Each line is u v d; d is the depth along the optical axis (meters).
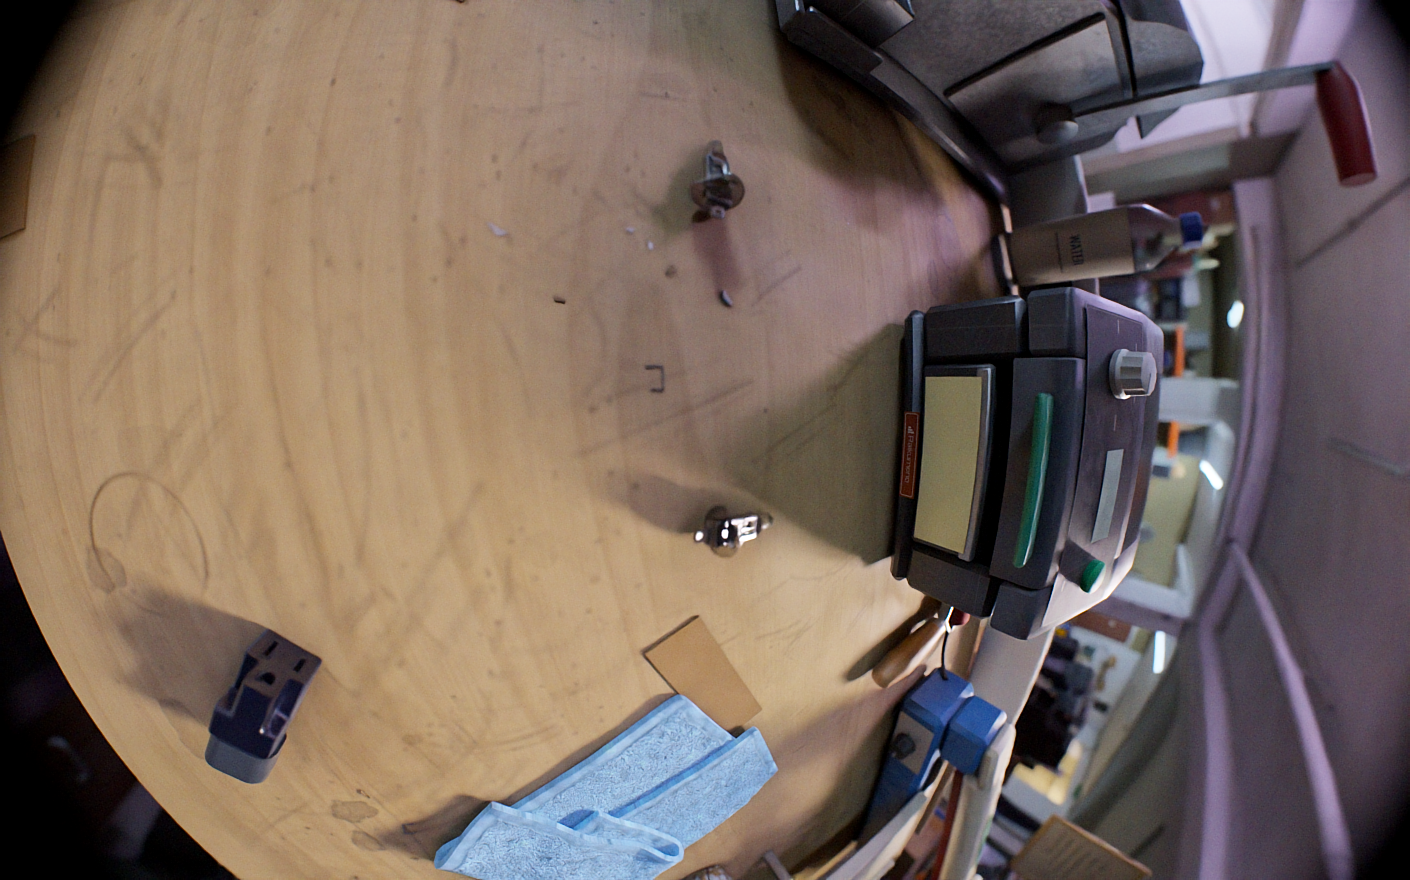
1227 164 1.179
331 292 0.075
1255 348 1.509
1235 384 1.914
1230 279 2.004
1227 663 1.411
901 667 0.248
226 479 0.059
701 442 0.154
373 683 0.087
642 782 0.149
